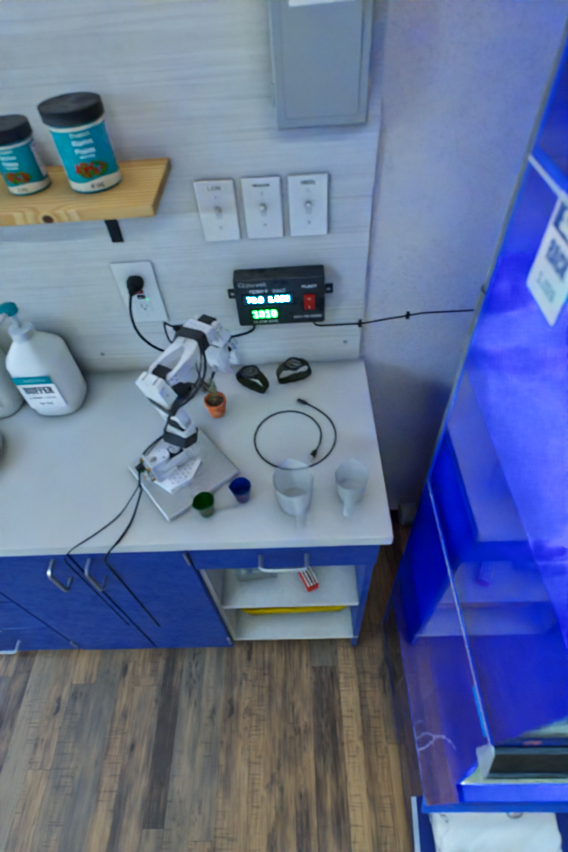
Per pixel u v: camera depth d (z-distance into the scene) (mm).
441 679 881
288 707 1494
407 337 1152
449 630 816
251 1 662
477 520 659
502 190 880
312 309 1017
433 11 683
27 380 1031
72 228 919
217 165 830
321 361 1190
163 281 1011
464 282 1033
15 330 986
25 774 1427
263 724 1469
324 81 666
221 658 1597
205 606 1230
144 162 812
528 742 610
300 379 1152
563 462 433
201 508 942
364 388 1121
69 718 1514
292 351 1165
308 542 894
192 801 1361
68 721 1509
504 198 892
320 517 912
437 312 1088
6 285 1017
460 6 679
